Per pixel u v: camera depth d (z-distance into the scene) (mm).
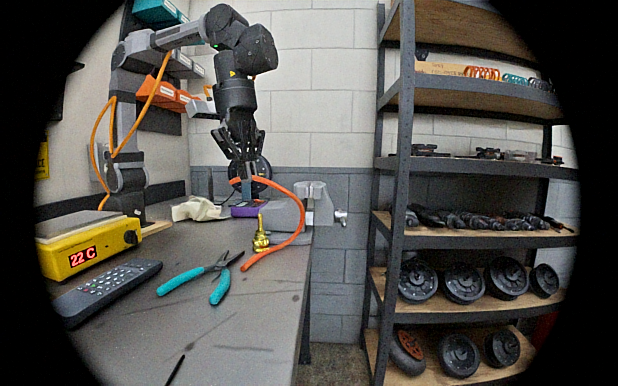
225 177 1256
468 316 860
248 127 425
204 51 1141
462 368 965
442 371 1017
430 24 886
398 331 1129
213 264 380
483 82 704
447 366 971
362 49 1091
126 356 192
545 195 1118
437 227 834
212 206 757
